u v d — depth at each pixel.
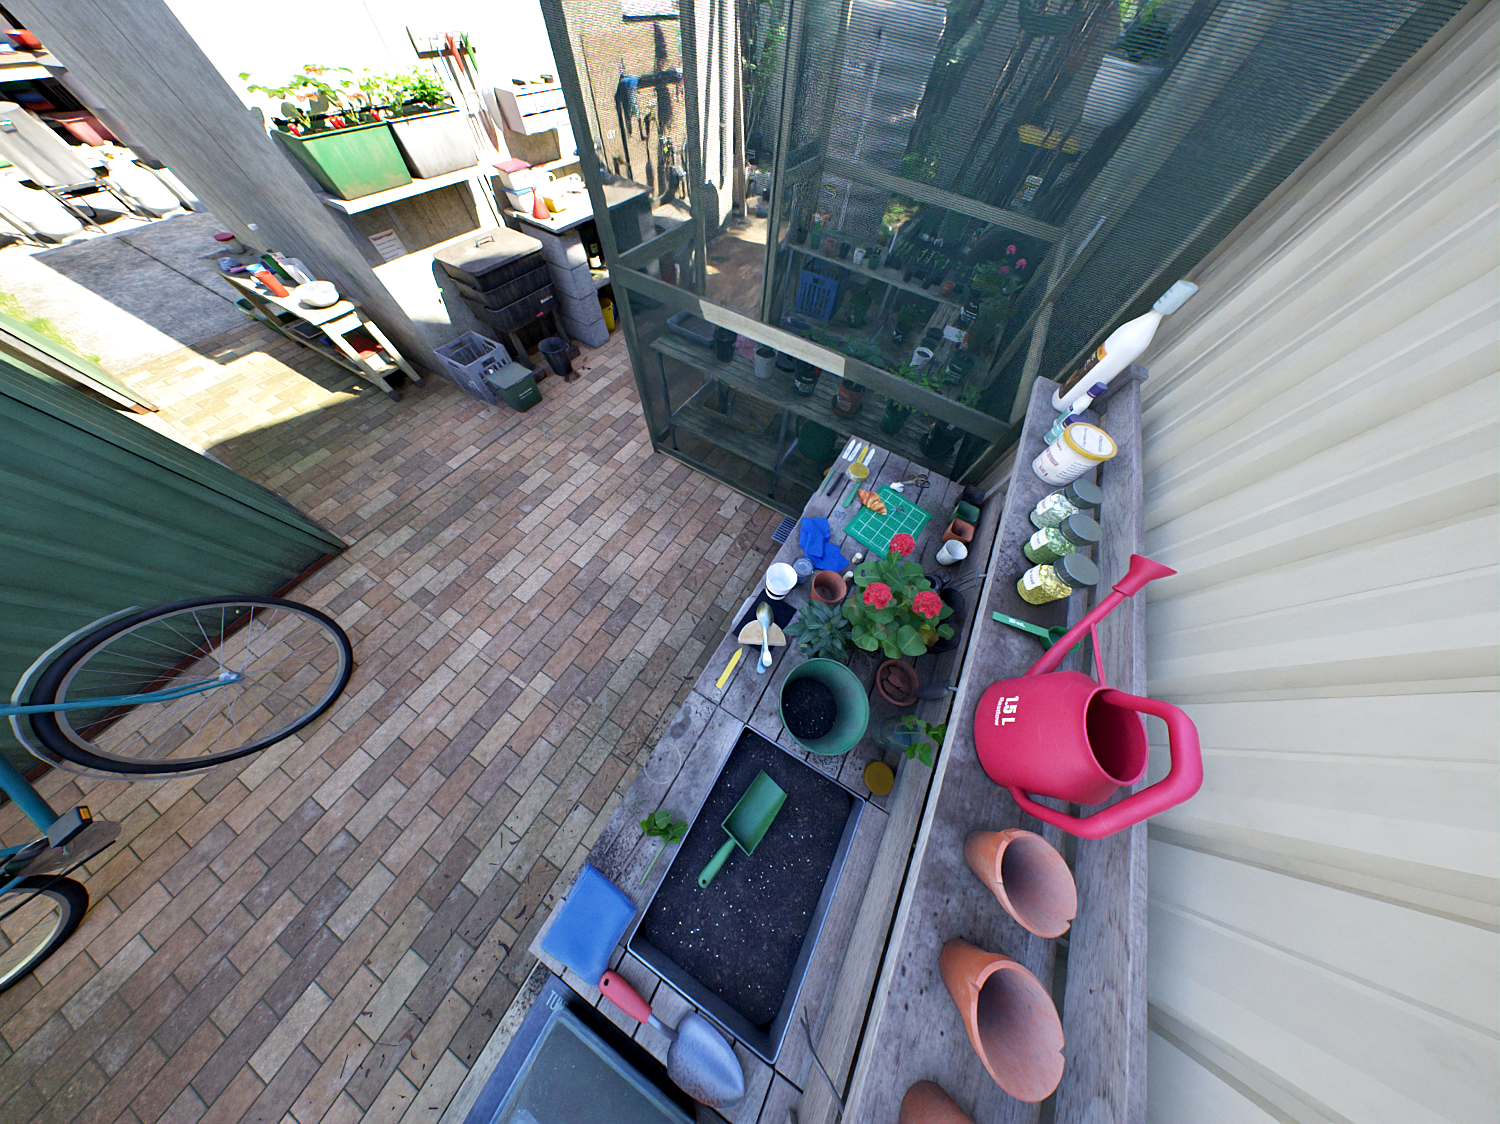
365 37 1.463
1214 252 0.838
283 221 1.895
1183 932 0.334
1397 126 0.561
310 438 2.184
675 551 2.023
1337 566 0.370
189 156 1.851
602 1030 0.640
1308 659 0.343
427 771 1.439
